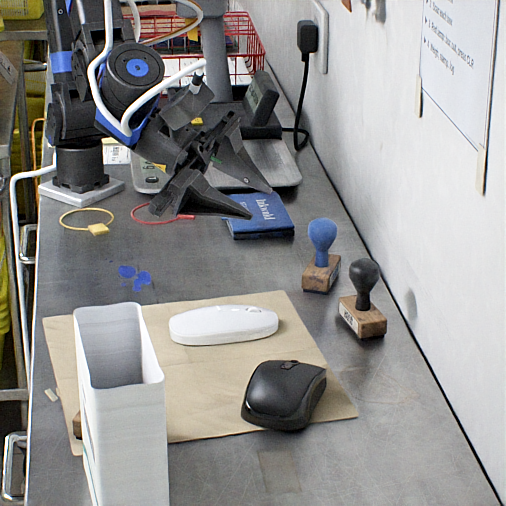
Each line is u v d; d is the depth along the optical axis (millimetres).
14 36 2867
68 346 1208
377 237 1390
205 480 1007
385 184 1336
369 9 1362
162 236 1454
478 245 1020
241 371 1166
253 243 1437
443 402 1119
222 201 1304
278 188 1579
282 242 1440
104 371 993
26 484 1000
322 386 1123
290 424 1067
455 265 1090
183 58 1894
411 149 1218
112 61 1268
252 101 1757
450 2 1048
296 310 1284
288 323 1254
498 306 976
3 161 2162
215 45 1814
